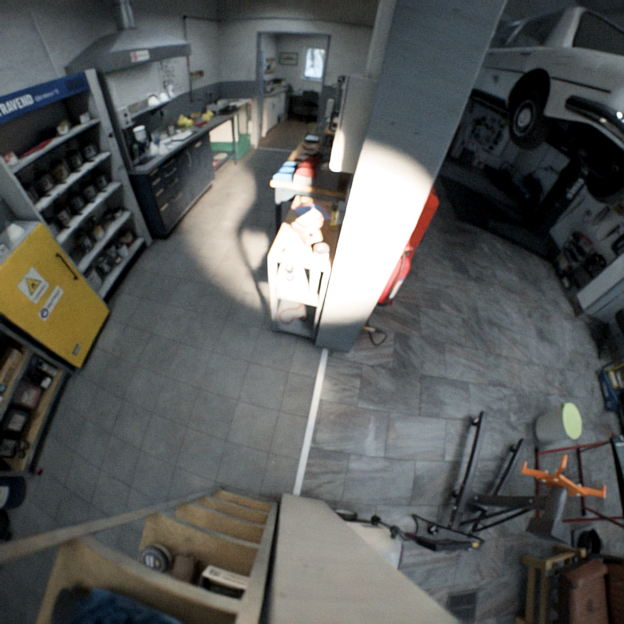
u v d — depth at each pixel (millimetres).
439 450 1590
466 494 1277
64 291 1242
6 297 772
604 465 1425
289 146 3991
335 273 1248
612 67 511
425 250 2751
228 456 1446
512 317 2394
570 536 1074
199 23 1660
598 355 2289
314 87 4626
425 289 2414
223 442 1492
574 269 2882
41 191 1002
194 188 2529
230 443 1495
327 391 1775
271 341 1935
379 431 1649
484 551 1117
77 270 1409
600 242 2371
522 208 4366
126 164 1576
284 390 1746
